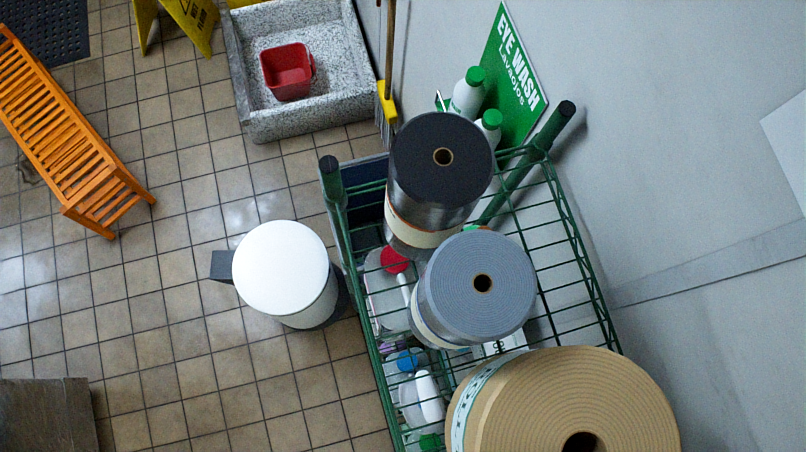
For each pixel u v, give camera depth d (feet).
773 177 1.277
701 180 1.567
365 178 5.343
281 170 7.600
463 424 1.669
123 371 6.643
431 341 1.879
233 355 6.780
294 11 7.783
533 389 1.486
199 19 7.779
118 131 7.694
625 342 2.304
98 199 6.307
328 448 6.477
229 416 6.541
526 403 1.473
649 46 1.648
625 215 2.065
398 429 2.046
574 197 2.477
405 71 5.581
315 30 8.191
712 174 1.510
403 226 1.830
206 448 6.404
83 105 7.808
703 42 1.404
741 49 1.274
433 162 1.548
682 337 1.855
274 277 5.145
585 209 2.395
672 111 1.623
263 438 6.478
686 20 1.446
